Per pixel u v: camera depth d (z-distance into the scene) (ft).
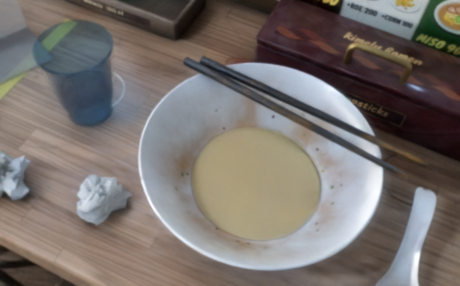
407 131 1.612
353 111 1.409
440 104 1.474
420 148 1.636
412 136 1.618
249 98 1.398
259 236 1.306
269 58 1.649
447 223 1.463
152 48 1.842
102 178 1.400
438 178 1.564
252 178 1.418
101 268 1.304
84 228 1.372
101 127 1.596
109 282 1.282
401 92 1.498
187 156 1.426
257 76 1.498
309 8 1.716
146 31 1.899
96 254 1.327
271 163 1.455
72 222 1.381
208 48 1.863
